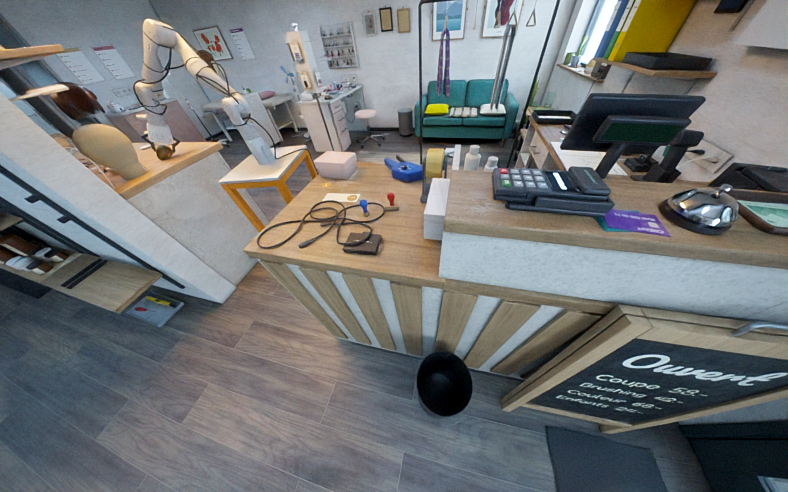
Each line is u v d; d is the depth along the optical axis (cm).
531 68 283.7
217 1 297.4
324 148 320.8
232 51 345.3
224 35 329.6
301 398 106.5
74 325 141.3
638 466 80.8
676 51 110.3
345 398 105.7
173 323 139.8
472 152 70.4
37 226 118.5
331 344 125.3
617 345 43.2
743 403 48.3
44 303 156.4
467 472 84.5
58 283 115.0
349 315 83.6
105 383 113.7
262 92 352.4
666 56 112.4
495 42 272.5
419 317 68.7
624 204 35.0
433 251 56.1
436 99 313.3
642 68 102.6
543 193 32.7
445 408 99.7
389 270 52.6
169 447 93.4
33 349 129.0
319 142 314.8
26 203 93.8
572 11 236.5
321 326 133.6
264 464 89.0
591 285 40.4
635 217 32.4
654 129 41.5
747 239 27.9
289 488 83.5
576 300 43.9
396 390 107.1
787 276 29.0
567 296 44.6
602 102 43.8
